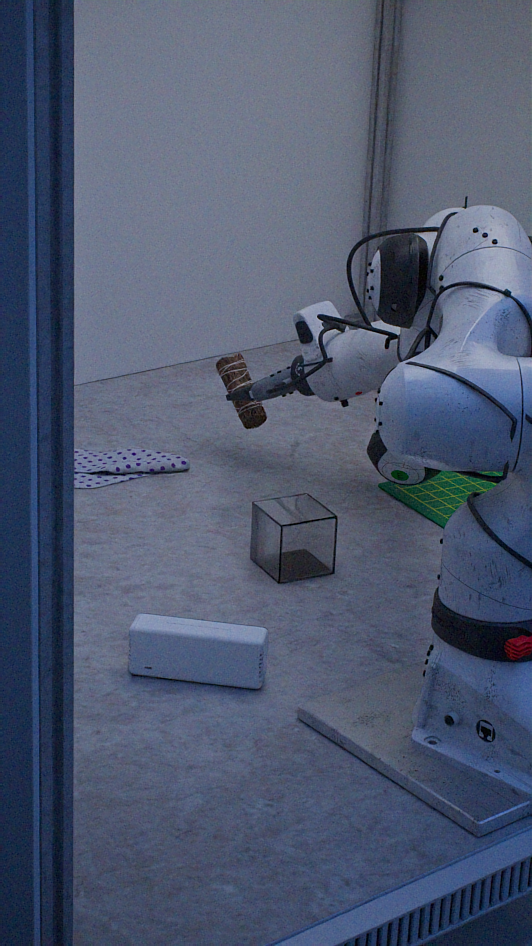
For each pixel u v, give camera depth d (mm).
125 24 2657
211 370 2902
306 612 2119
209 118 2804
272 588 2174
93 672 1965
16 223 1174
